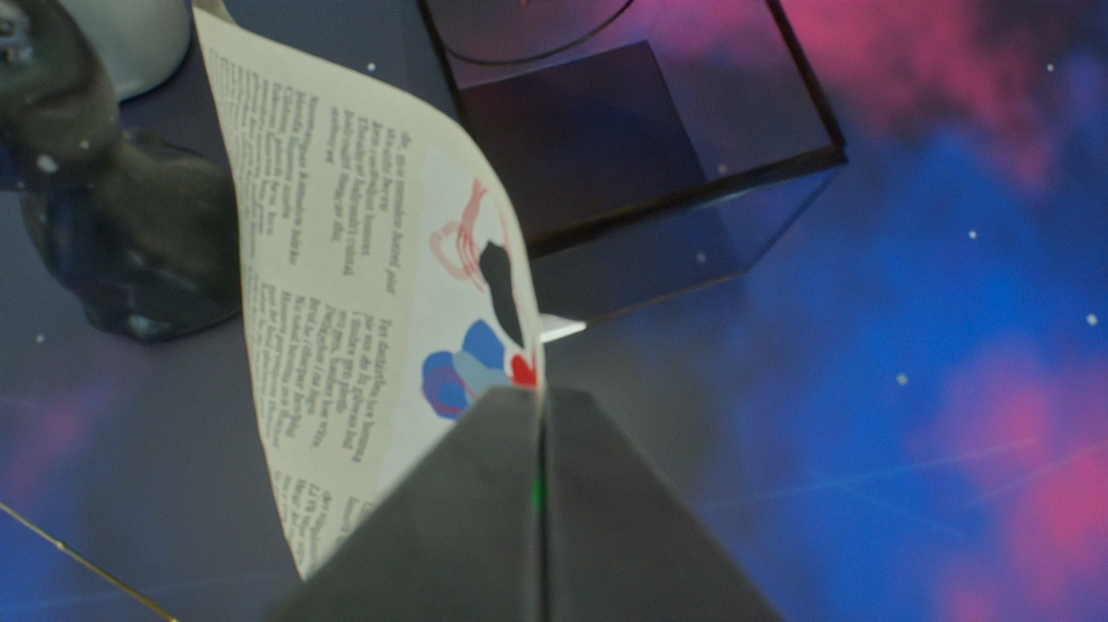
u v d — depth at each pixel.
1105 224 0.286
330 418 0.215
